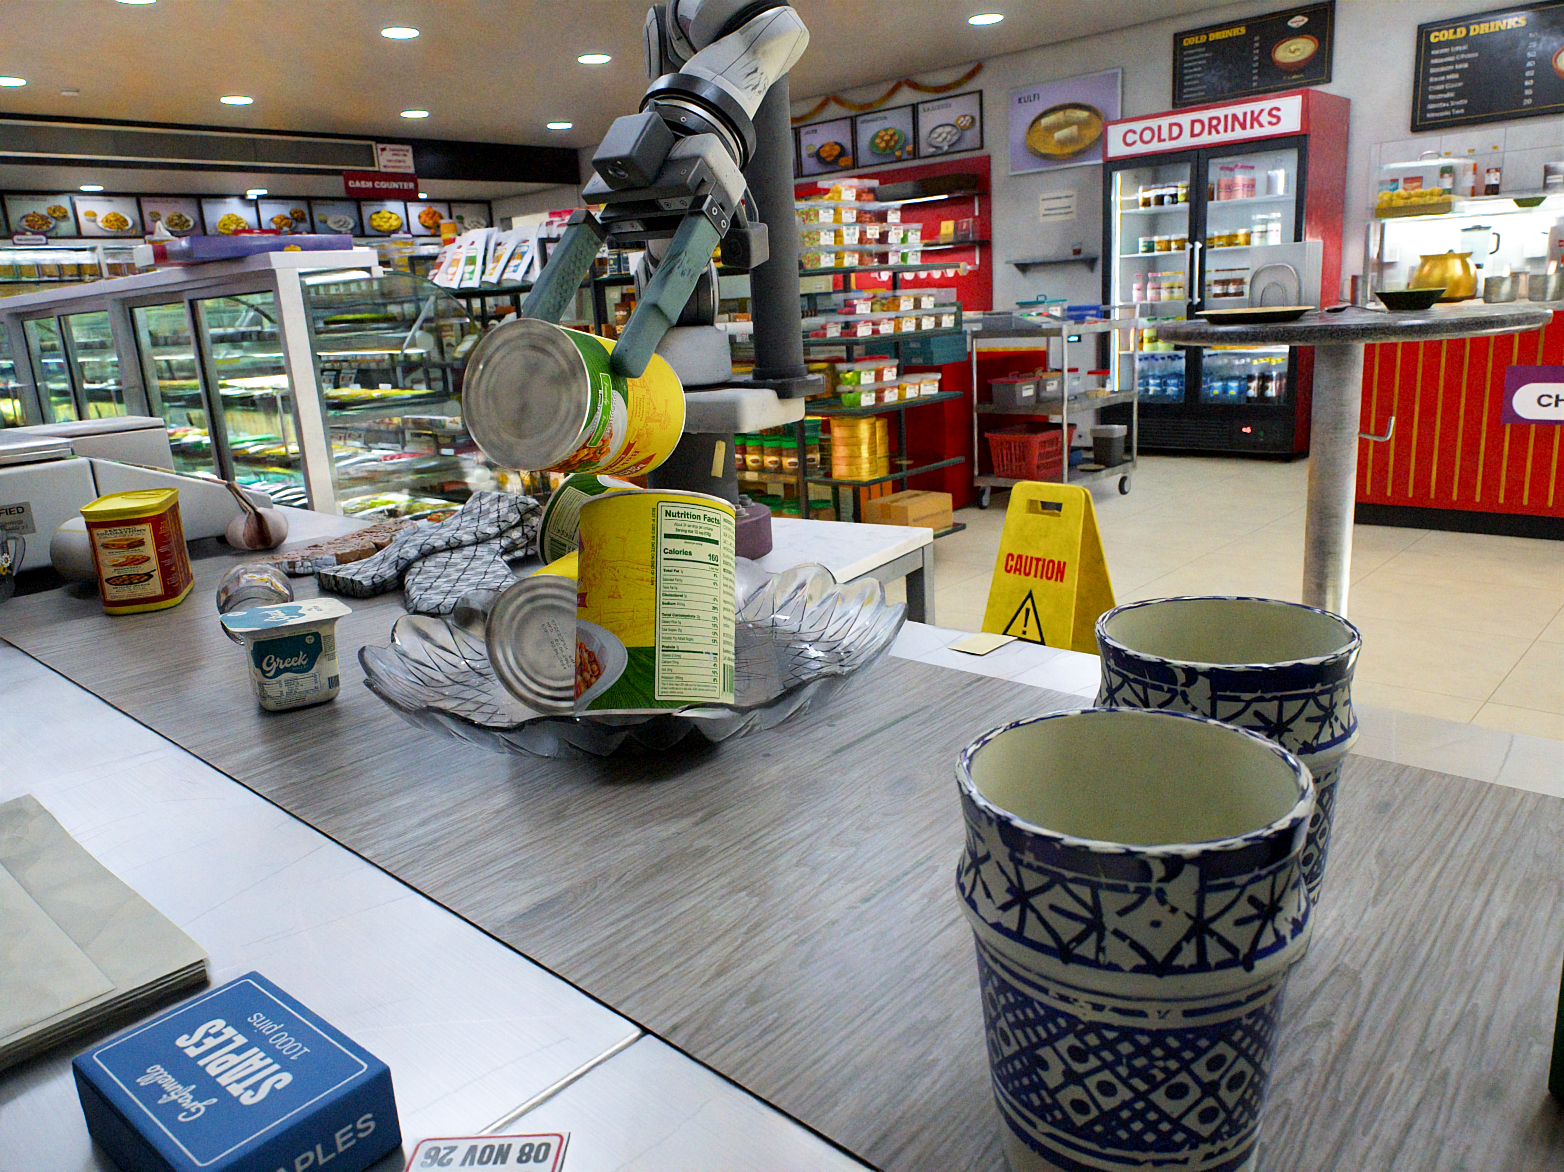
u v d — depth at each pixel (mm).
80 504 1015
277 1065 288
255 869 445
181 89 7184
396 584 883
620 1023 335
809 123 8924
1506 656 3104
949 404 5467
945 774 489
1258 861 215
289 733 588
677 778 502
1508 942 345
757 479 4448
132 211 9589
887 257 4310
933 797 468
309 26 5871
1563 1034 276
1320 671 306
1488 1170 260
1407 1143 269
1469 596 3669
